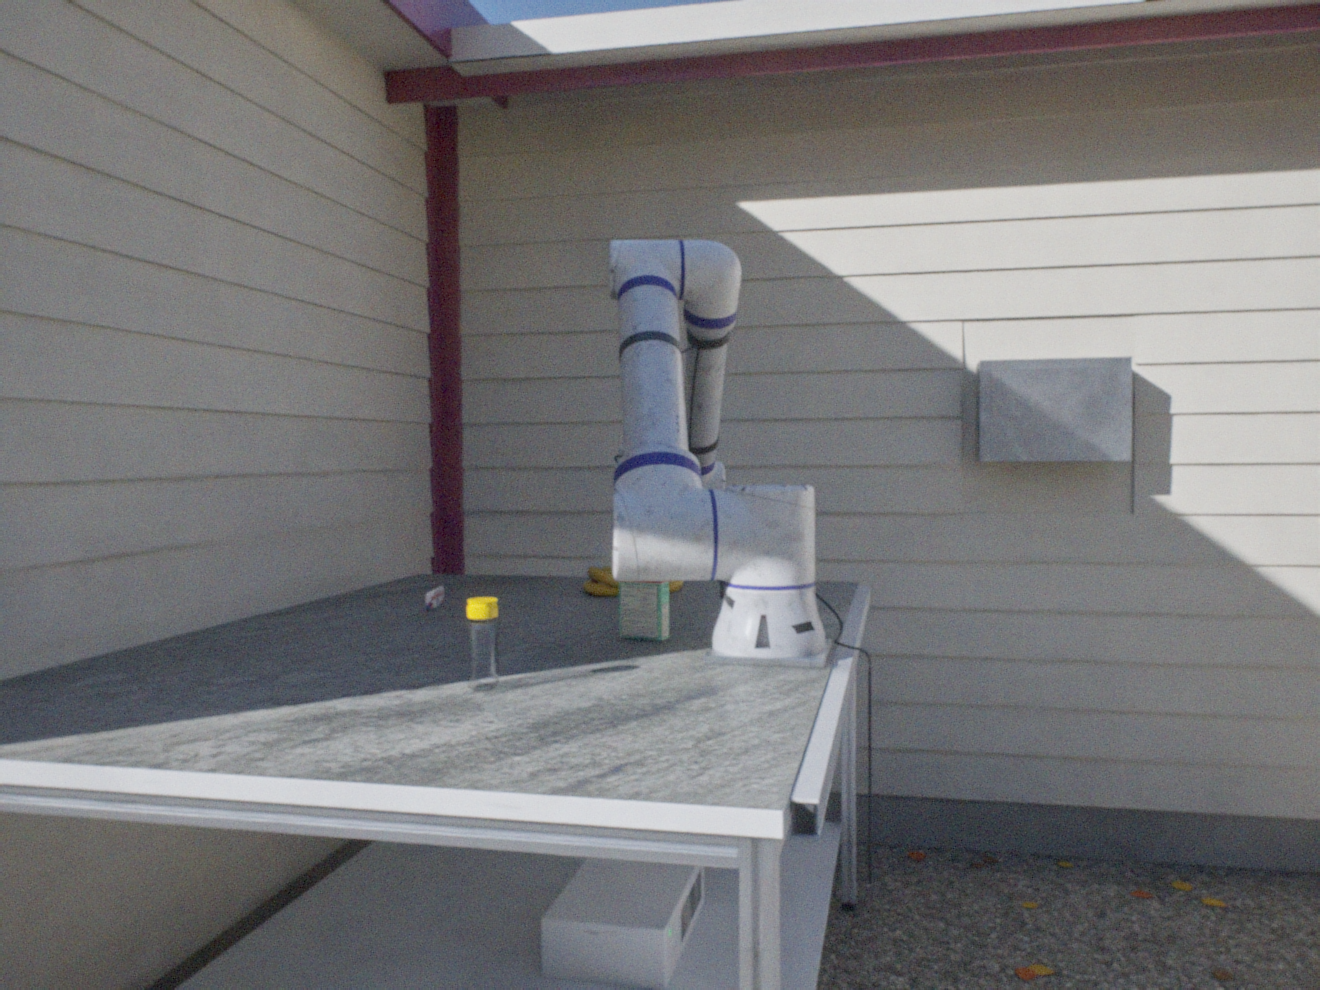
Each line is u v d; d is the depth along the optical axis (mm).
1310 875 3129
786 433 3417
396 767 1218
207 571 2404
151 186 2213
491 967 2124
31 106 1909
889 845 3390
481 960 2154
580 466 3553
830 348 3376
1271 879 3102
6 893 1851
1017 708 3307
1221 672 3182
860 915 2882
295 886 2765
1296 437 3113
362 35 2985
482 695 1577
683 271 2110
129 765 1235
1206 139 3131
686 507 1792
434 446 3578
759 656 1778
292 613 2412
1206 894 3001
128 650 1968
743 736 1338
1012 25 2862
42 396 1927
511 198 3568
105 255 2096
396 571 3338
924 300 3311
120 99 2124
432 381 3568
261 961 2158
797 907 2392
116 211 2120
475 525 3644
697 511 1789
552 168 3541
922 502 3334
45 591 1942
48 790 1261
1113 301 3198
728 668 1759
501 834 1146
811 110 3360
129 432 2157
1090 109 3189
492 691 1603
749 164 3406
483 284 3599
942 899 2980
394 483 3321
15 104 1873
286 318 2722
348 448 3031
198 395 2366
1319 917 2849
